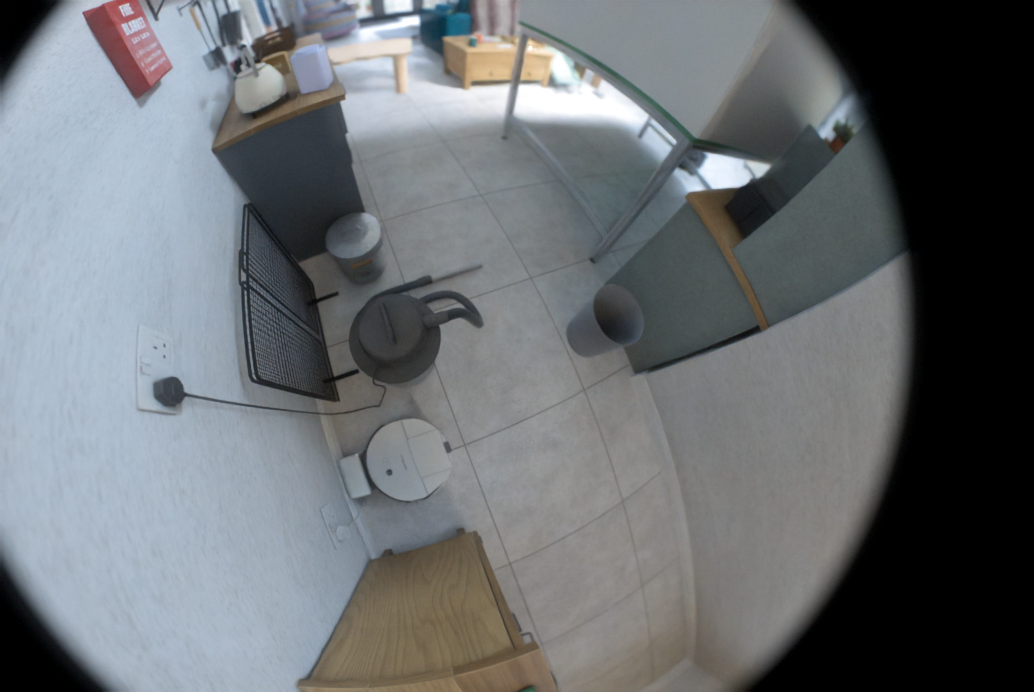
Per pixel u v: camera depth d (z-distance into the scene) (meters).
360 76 2.236
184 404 0.373
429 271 1.341
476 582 0.503
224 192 0.711
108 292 0.248
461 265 1.314
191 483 0.311
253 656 0.179
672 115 0.538
